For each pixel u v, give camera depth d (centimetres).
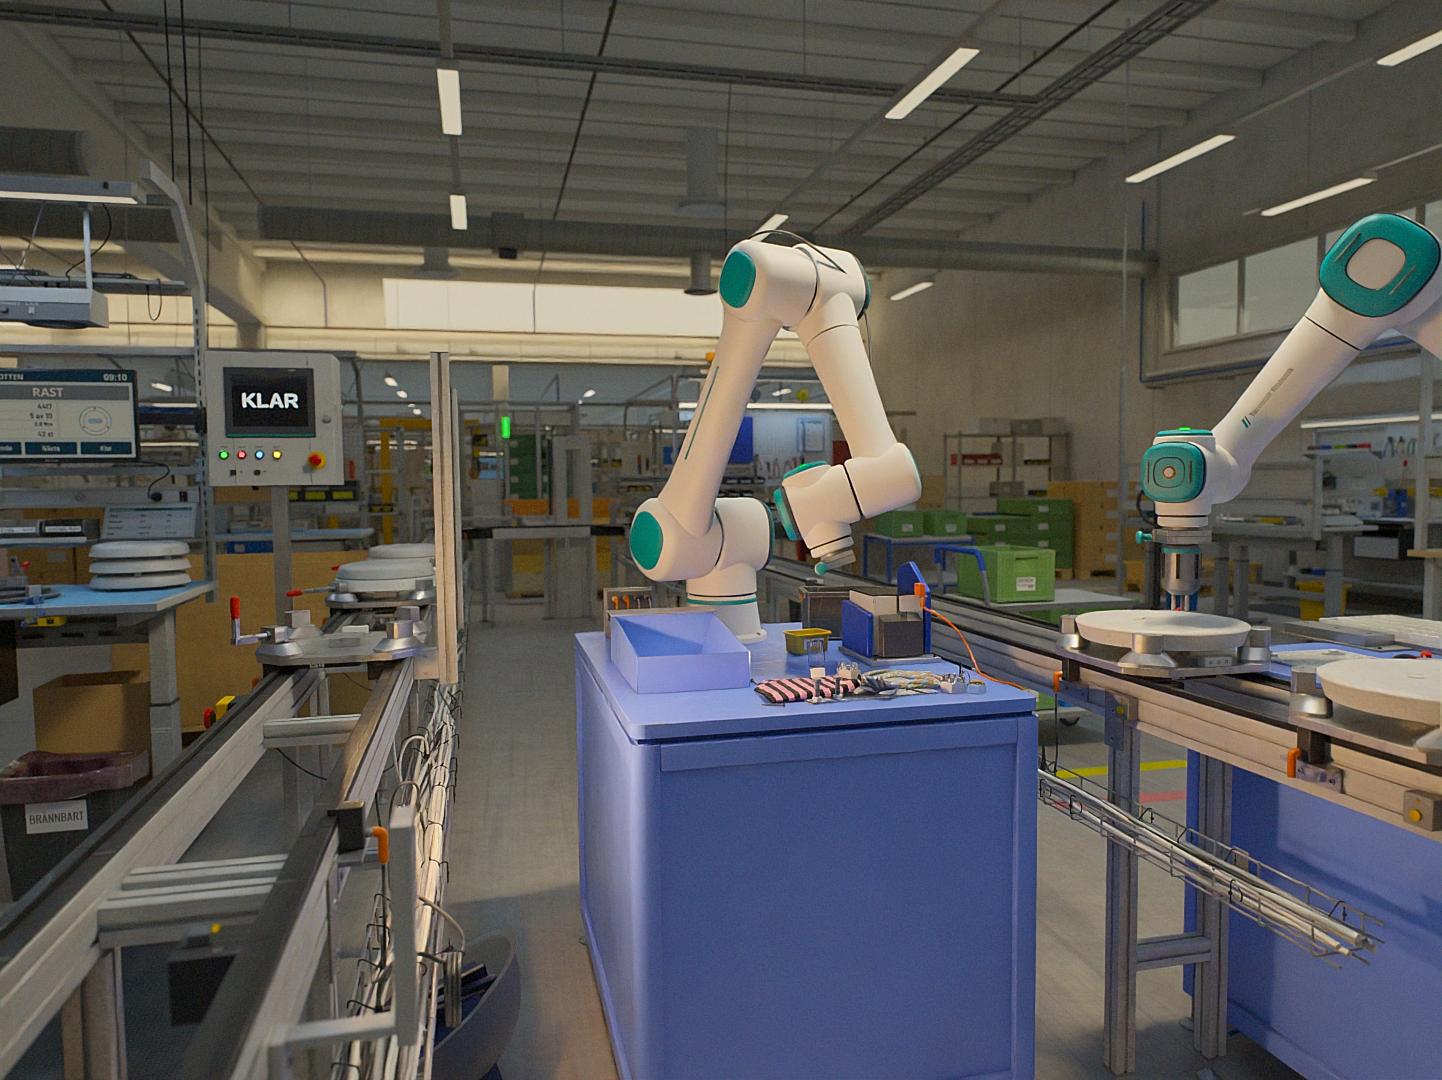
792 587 410.7
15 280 348.3
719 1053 180.2
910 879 187.3
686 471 240.6
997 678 278.1
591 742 250.8
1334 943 140.7
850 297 225.1
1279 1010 206.8
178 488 370.9
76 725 341.8
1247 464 209.1
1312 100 1029.0
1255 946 212.8
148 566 336.4
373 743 159.1
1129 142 1316.7
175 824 131.5
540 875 327.5
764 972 181.3
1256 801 211.5
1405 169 928.6
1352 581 930.7
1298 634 247.3
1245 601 861.7
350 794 131.4
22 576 331.9
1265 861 209.5
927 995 189.6
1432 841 172.3
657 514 246.2
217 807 152.1
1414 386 925.4
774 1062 182.9
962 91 927.4
